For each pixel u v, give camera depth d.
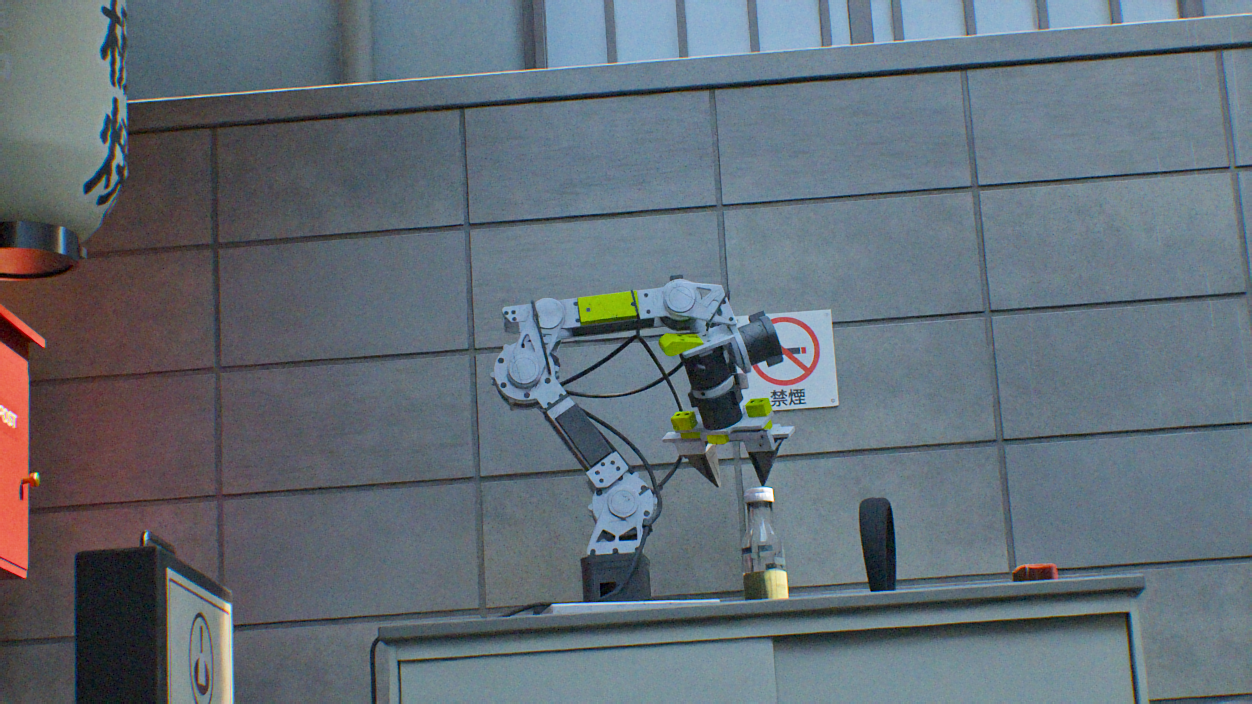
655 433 3.609
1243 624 3.486
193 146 3.769
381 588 3.578
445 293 3.684
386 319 3.680
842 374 3.614
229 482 3.631
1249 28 3.702
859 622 3.048
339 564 3.591
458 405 3.639
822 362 3.616
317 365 3.673
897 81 3.723
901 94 3.718
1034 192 3.665
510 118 3.746
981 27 4.241
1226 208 3.640
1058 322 3.613
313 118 3.772
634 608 3.057
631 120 3.733
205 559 3.606
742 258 3.669
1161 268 3.623
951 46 3.724
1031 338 3.609
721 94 3.736
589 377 3.637
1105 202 3.654
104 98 3.075
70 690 3.568
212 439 3.650
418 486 3.617
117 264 3.728
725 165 3.707
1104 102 3.694
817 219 3.676
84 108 3.039
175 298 3.709
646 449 3.604
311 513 3.612
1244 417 3.560
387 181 3.734
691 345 3.278
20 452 3.511
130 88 4.336
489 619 3.063
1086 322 3.610
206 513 3.623
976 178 3.681
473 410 3.640
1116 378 3.586
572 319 3.288
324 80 4.317
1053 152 3.679
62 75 3.028
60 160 3.009
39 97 3.005
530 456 3.612
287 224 3.727
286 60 4.331
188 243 3.730
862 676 3.054
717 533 3.567
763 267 3.663
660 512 3.236
